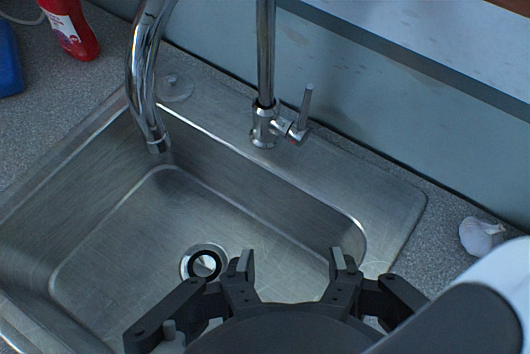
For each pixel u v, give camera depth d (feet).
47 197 2.099
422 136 1.934
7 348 1.676
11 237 2.021
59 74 2.377
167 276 2.395
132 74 1.068
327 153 2.139
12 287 1.967
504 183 1.860
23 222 2.041
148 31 1.015
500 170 1.816
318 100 2.169
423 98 1.763
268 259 2.451
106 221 2.552
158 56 2.436
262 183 2.236
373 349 0.218
